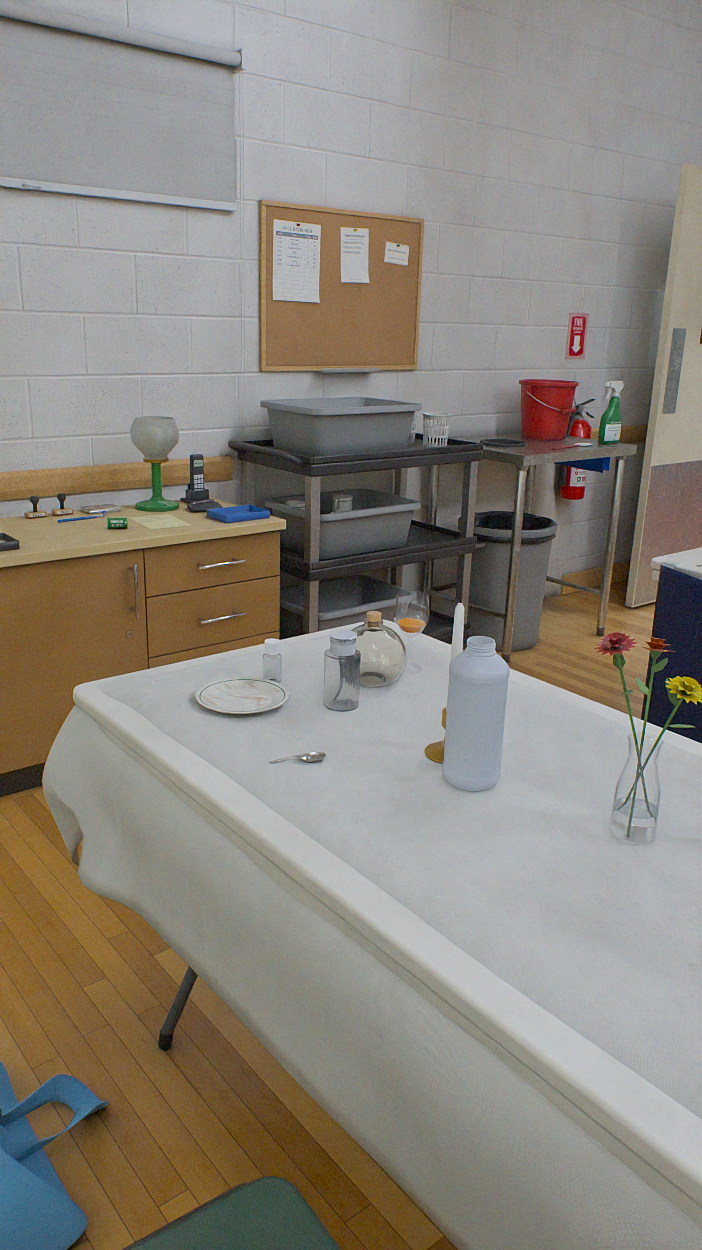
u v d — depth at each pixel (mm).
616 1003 928
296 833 1236
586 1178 836
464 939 1026
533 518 4296
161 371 3300
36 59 2777
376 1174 1595
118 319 3154
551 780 1397
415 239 3828
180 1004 1843
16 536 2746
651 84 4472
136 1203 1531
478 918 1054
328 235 3566
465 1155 955
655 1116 807
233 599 3052
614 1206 813
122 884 1584
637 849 1219
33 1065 1806
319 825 1244
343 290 3674
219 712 1598
